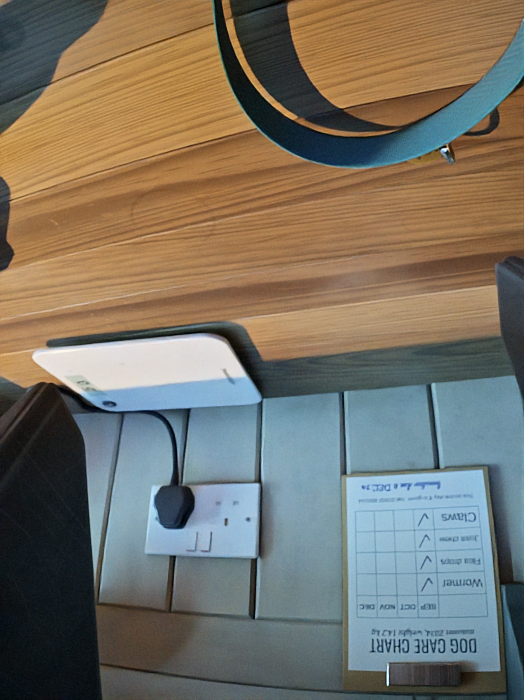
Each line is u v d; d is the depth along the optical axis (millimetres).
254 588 533
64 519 66
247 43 218
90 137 271
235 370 507
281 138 243
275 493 570
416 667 431
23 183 304
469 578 457
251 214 327
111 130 267
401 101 242
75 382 555
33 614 55
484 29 201
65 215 332
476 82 227
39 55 223
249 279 394
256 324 457
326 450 573
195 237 350
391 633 458
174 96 246
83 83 239
